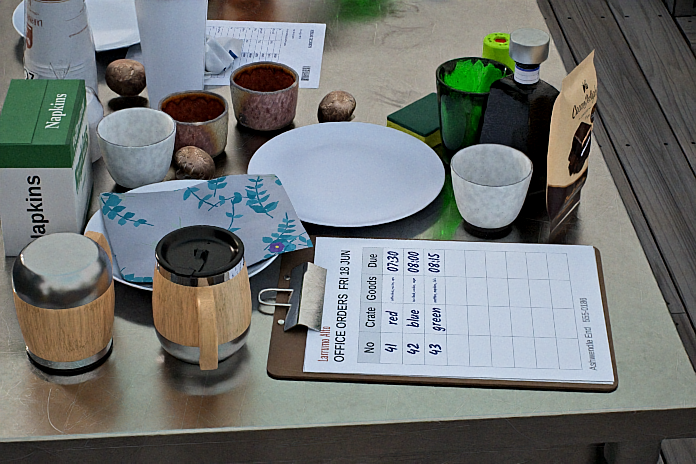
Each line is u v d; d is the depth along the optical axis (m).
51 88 1.637
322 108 1.826
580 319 1.538
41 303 1.418
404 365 1.477
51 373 1.467
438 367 1.475
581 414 1.435
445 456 1.563
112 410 1.426
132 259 1.580
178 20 1.770
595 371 1.473
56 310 1.420
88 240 1.456
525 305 1.555
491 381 1.462
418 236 1.658
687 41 3.923
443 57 1.981
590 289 1.578
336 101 1.819
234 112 1.830
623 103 3.649
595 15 4.015
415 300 1.560
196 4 1.771
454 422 1.426
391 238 1.649
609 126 3.563
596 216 1.694
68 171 1.564
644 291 1.584
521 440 1.445
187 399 1.440
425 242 1.642
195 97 1.795
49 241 1.454
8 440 1.392
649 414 1.442
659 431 1.455
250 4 2.095
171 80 1.816
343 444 1.428
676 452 2.679
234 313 1.451
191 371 1.472
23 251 1.441
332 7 2.091
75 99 1.619
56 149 1.550
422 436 1.432
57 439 1.396
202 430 1.407
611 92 3.691
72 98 1.621
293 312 1.532
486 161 1.687
